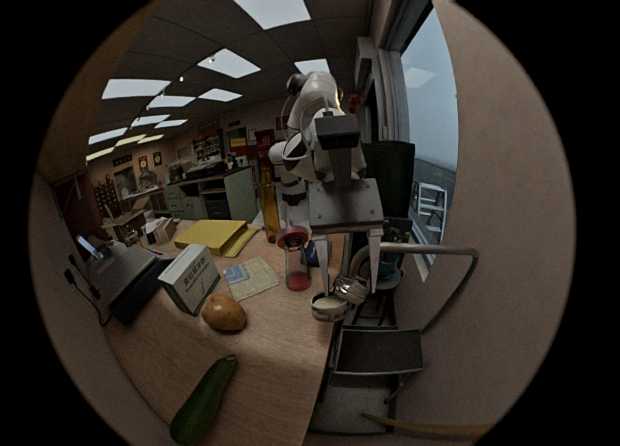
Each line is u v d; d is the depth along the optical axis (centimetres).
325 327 27.8
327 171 25.6
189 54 90.2
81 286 16.8
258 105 448.5
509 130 10.3
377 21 50.2
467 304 29.5
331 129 13.6
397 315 93.6
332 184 24.9
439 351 34.8
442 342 35.6
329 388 66.2
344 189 24.2
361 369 43.3
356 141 15.0
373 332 57.1
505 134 12.1
